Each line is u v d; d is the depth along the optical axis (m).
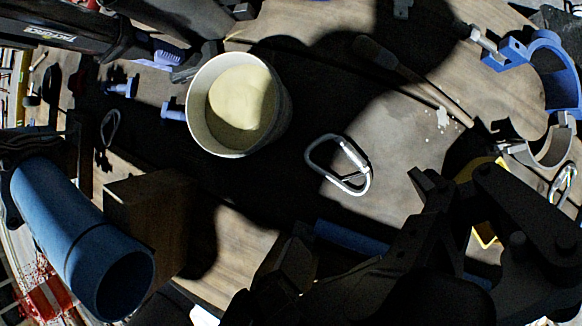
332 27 0.276
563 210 0.245
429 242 0.056
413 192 0.306
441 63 0.257
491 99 0.250
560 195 0.243
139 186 0.262
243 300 0.105
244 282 0.395
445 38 0.246
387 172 0.307
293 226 0.351
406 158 0.298
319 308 0.068
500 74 0.237
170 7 0.185
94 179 0.441
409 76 0.256
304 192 0.336
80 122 0.358
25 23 0.058
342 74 0.290
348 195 0.325
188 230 0.383
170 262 0.345
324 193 0.331
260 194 0.350
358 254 0.341
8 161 0.155
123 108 0.373
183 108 0.345
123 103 0.371
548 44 0.148
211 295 0.424
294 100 0.310
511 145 0.210
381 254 0.304
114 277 0.247
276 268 0.119
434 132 0.282
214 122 0.271
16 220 0.202
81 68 0.384
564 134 0.190
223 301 0.420
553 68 0.175
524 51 0.163
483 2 0.212
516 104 0.240
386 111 0.290
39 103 0.466
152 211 0.262
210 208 0.374
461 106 0.265
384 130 0.296
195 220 0.386
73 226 0.178
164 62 0.242
